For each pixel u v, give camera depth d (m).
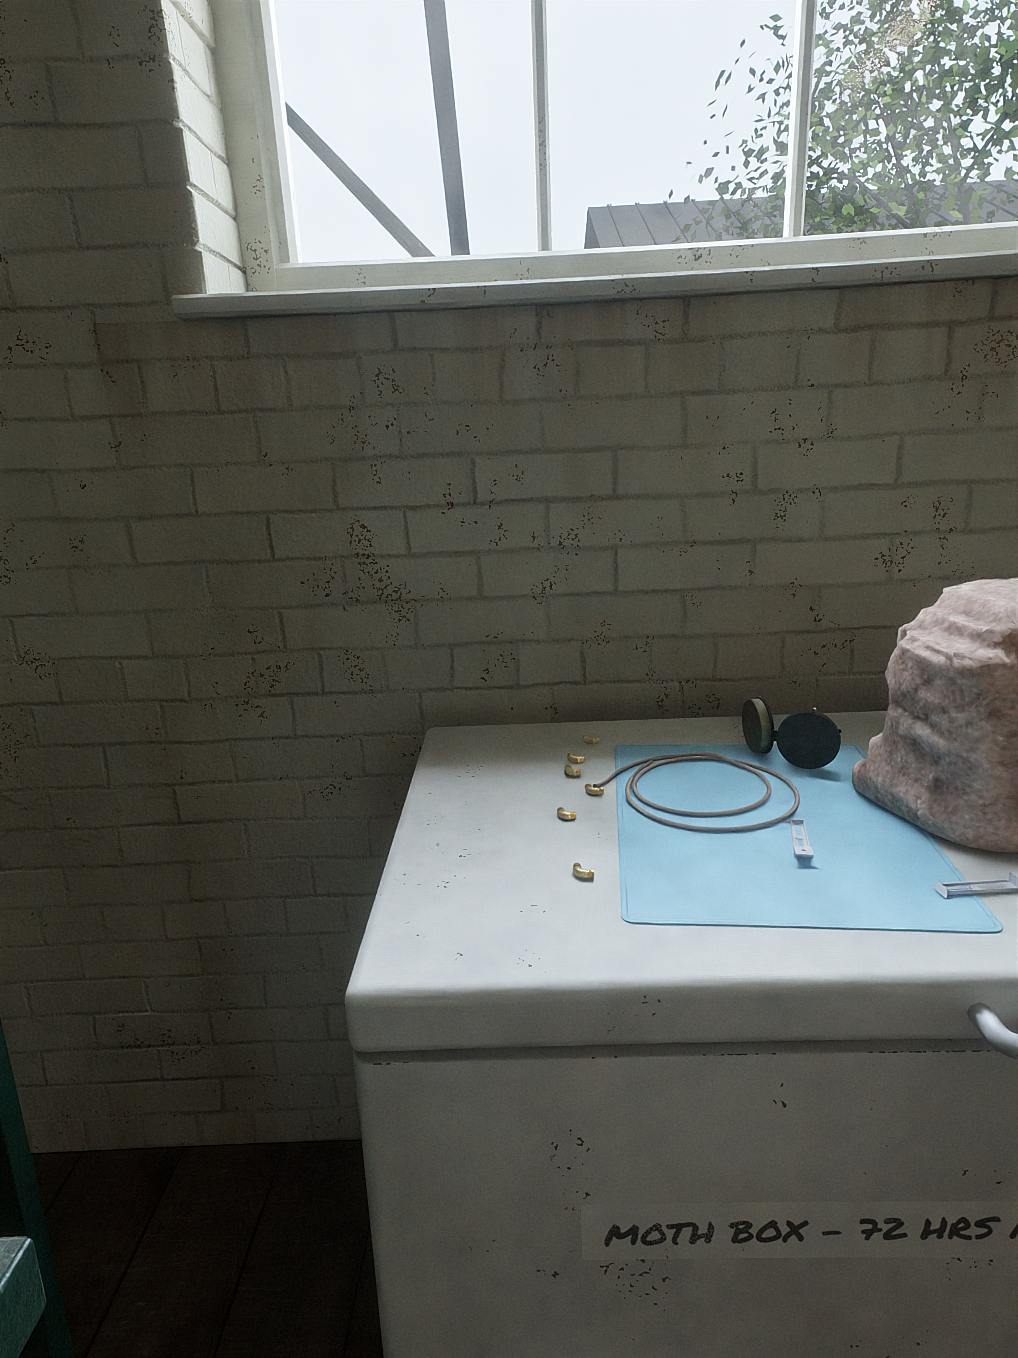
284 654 1.402
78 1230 1.520
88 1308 1.387
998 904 0.789
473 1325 0.800
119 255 1.240
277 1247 1.466
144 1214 1.542
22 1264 0.291
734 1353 0.805
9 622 1.392
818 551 1.345
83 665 1.411
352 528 1.343
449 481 1.321
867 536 1.338
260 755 1.452
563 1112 0.734
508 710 1.425
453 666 1.404
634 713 1.424
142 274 1.246
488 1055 0.726
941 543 1.340
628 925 0.777
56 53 1.174
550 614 1.378
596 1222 0.765
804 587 1.361
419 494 1.328
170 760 1.456
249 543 1.352
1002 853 0.877
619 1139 0.741
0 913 1.541
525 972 0.718
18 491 1.334
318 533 1.346
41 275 1.249
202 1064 1.627
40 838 1.499
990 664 0.850
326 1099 1.647
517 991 0.701
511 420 1.295
